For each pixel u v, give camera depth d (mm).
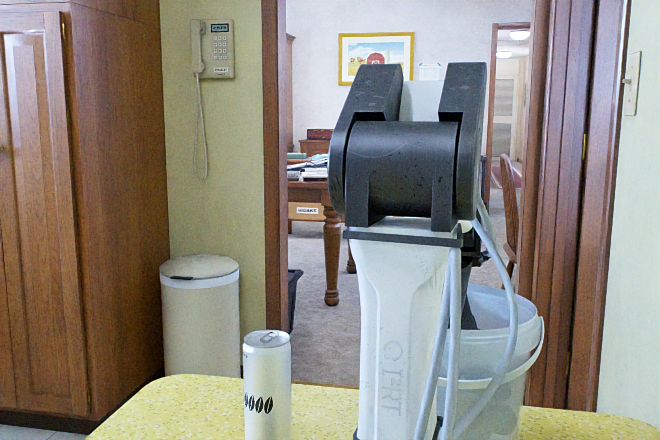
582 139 2141
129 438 804
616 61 1208
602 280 1263
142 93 2348
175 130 2535
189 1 2430
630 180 1126
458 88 403
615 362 1177
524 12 6558
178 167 2560
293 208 5638
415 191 372
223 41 2388
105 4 2081
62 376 2118
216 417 860
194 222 2587
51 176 1997
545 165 2187
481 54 6719
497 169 12691
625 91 1183
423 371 388
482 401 416
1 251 2077
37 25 1909
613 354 1194
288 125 7092
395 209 387
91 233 2053
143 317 2425
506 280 496
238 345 2433
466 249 645
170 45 2477
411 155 369
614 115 1208
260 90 2431
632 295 1085
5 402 2182
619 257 1179
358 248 388
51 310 2077
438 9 6732
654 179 991
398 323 386
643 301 1022
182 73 2486
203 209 2569
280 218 2515
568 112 2125
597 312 1281
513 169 12708
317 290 4068
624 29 1176
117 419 854
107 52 2104
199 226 2586
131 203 2300
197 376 993
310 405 896
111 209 2167
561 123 2146
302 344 3122
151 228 2461
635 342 1057
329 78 7108
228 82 2453
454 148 363
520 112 14574
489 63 6718
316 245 5441
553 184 2186
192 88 2488
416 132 376
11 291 2096
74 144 1975
